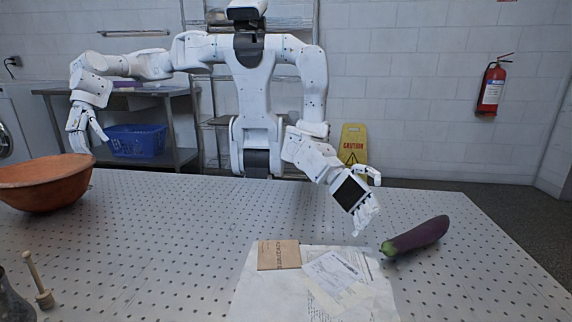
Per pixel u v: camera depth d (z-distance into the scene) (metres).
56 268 0.514
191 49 0.956
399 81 2.387
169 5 2.446
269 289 0.466
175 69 1.022
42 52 2.783
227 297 0.450
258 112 1.001
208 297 0.450
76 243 0.588
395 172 2.674
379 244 0.587
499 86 2.137
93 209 0.730
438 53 2.268
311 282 0.480
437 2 2.147
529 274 0.504
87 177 0.755
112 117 2.926
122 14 2.534
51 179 0.652
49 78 2.874
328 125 0.966
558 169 2.264
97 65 0.890
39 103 2.435
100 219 0.681
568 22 2.070
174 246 0.579
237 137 1.057
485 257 0.547
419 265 0.524
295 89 2.542
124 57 1.001
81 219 0.681
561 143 2.248
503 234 0.623
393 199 0.790
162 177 0.945
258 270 0.508
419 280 0.487
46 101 2.323
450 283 0.480
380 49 2.321
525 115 2.335
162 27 2.522
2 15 2.708
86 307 0.430
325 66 0.885
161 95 2.102
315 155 0.629
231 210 0.726
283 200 0.782
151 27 2.537
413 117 2.475
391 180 2.630
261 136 1.075
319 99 0.959
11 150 2.389
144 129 2.739
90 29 2.628
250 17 0.850
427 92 2.385
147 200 0.780
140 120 2.890
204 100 2.709
